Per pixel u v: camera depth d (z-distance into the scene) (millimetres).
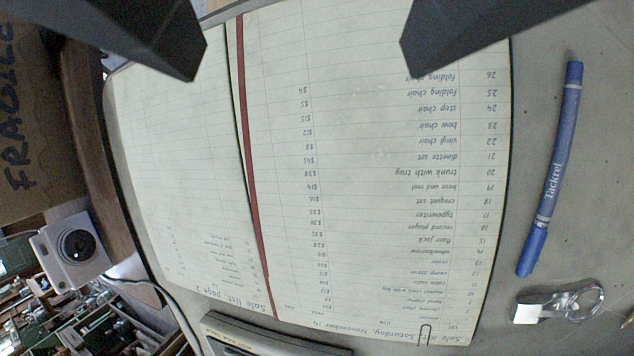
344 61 140
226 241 219
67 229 311
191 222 230
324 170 164
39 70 265
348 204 165
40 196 271
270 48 152
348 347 227
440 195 143
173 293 317
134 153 237
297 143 165
